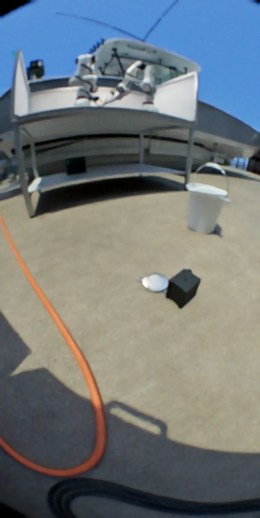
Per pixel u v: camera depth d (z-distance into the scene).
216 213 0.887
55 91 1.187
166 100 1.519
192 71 2.420
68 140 2.357
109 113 0.988
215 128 3.144
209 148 4.164
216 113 2.812
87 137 2.482
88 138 2.524
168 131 2.886
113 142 2.776
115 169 1.844
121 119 1.336
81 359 0.362
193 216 0.950
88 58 0.565
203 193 0.804
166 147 3.380
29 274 0.610
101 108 0.898
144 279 0.634
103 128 1.834
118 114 1.019
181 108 1.414
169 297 0.564
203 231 0.973
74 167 1.631
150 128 1.946
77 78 0.689
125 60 2.030
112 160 3.420
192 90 1.133
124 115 1.047
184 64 2.079
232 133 3.450
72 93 1.335
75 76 0.669
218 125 3.103
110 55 1.719
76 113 0.865
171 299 0.560
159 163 4.052
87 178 1.313
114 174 1.450
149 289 0.592
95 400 0.278
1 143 1.457
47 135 1.561
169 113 1.610
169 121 1.254
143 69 0.850
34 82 1.009
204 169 4.911
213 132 3.217
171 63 2.127
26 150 2.025
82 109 0.836
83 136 2.421
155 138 3.145
